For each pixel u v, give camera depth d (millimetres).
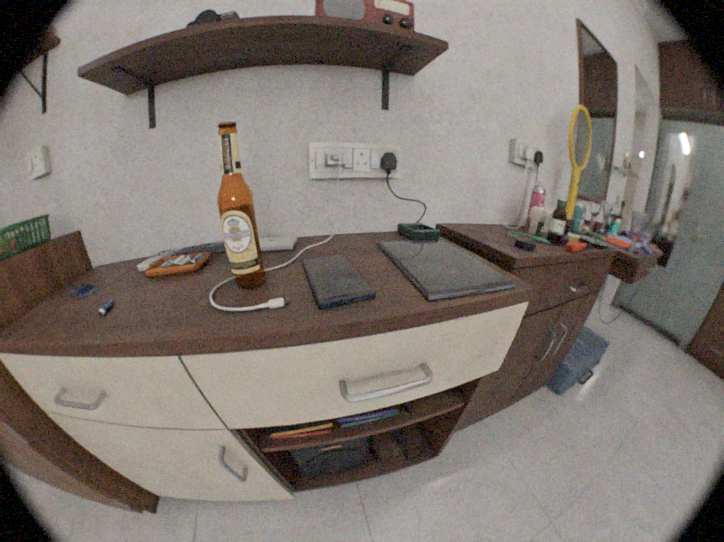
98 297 250
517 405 849
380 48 321
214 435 273
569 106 562
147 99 298
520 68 468
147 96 295
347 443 492
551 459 574
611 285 1557
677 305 886
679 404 490
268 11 287
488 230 595
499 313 304
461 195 632
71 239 320
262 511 480
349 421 428
